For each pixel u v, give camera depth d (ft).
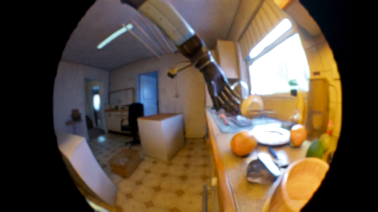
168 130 5.424
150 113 10.678
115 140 7.112
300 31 0.598
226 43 4.950
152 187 2.895
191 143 7.700
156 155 5.268
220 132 1.538
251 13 2.151
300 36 0.688
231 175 0.567
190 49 0.846
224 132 1.488
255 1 1.457
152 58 8.616
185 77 8.575
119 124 8.384
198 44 0.826
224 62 5.056
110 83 9.149
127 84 8.980
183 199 2.462
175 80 8.647
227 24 4.517
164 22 0.517
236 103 1.019
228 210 0.271
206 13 3.656
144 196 2.254
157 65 8.640
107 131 8.564
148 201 2.051
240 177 0.525
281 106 1.943
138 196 2.144
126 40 4.749
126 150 4.712
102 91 8.026
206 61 0.862
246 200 0.309
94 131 8.165
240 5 2.563
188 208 2.022
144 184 2.961
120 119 8.325
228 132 1.475
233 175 0.563
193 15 3.821
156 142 5.138
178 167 4.579
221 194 0.416
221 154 0.884
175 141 6.117
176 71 0.898
